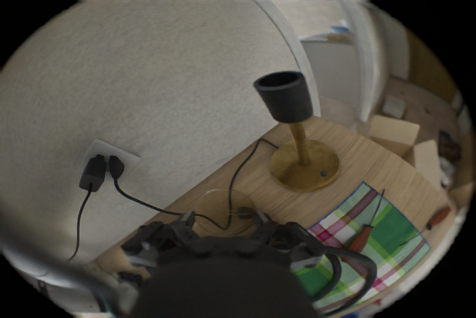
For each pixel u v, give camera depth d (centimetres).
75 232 22.9
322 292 7.0
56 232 18.1
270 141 29.4
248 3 6.0
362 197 14.6
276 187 23.5
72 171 15.3
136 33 7.1
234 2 5.7
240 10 7.6
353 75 67.4
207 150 27.2
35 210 11.5
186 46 11.6
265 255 6.5
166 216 32.3
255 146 30.0
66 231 20.6
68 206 17.9
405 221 7.3
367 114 78.5
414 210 7.0
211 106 20.7
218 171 32.0
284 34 13.0
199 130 23.1
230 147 29.5
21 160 7.2
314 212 17.9
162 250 20.9
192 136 23.3
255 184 25.9
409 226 6.2
